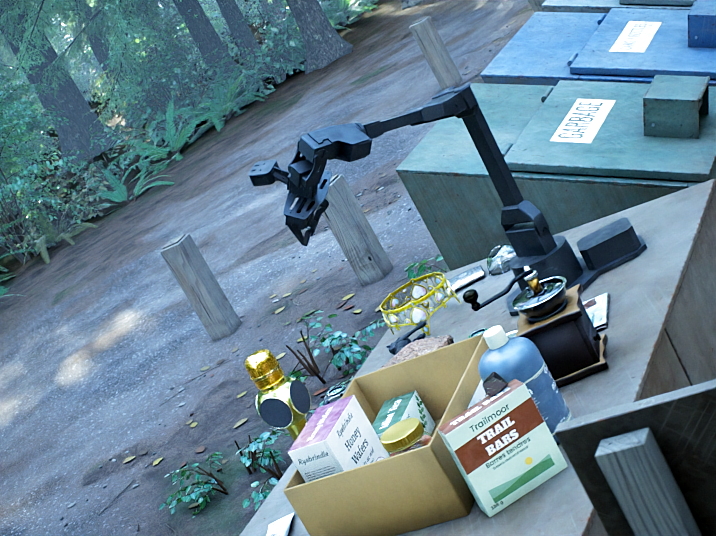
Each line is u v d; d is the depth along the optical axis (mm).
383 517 2086
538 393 2070
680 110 3144
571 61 3765
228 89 17432
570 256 2671
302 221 2450
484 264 3086
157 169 15216
